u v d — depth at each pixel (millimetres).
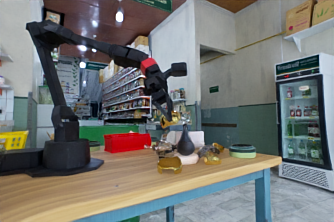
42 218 291
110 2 3839
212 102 4934
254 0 3835
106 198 344
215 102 4845
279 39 3491
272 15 3610
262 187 671
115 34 5325
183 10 4002
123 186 402
